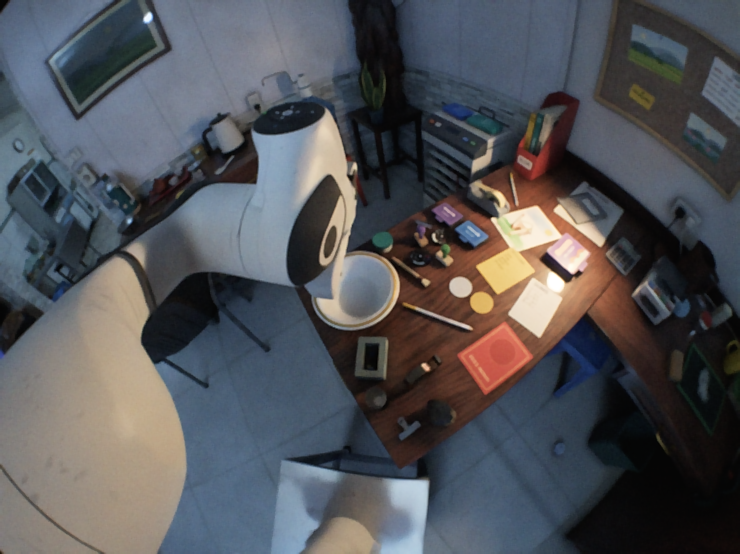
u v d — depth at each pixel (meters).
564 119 0.735
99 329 0.074
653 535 0.327
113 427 0.055
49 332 0.054
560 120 0.727
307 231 0.214
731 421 0.286
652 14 0.244
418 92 1.539
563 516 0.810
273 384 1.413
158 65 0.848
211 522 0.986
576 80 0.683
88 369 0.057
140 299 0.157
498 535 0.844
